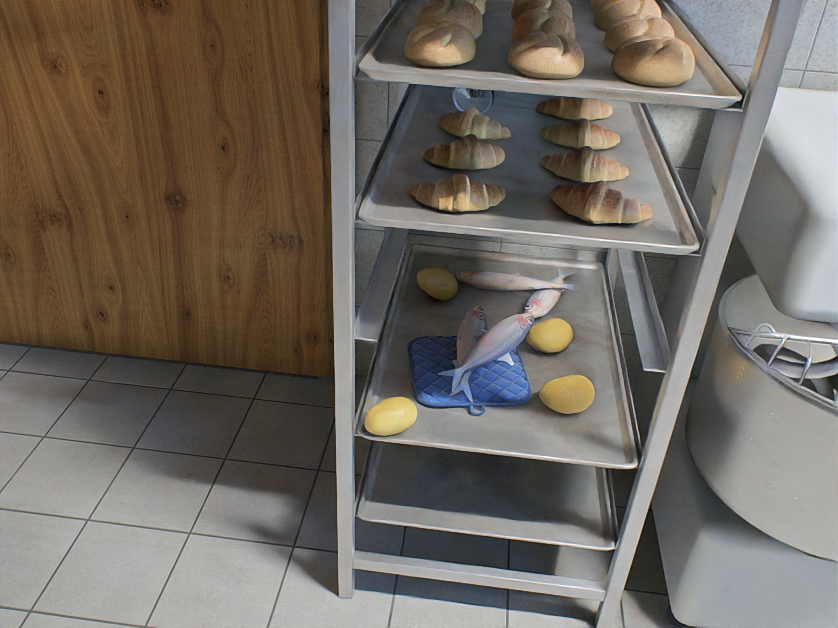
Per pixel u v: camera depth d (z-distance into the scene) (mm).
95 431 1630
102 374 1795
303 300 1701
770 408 972
